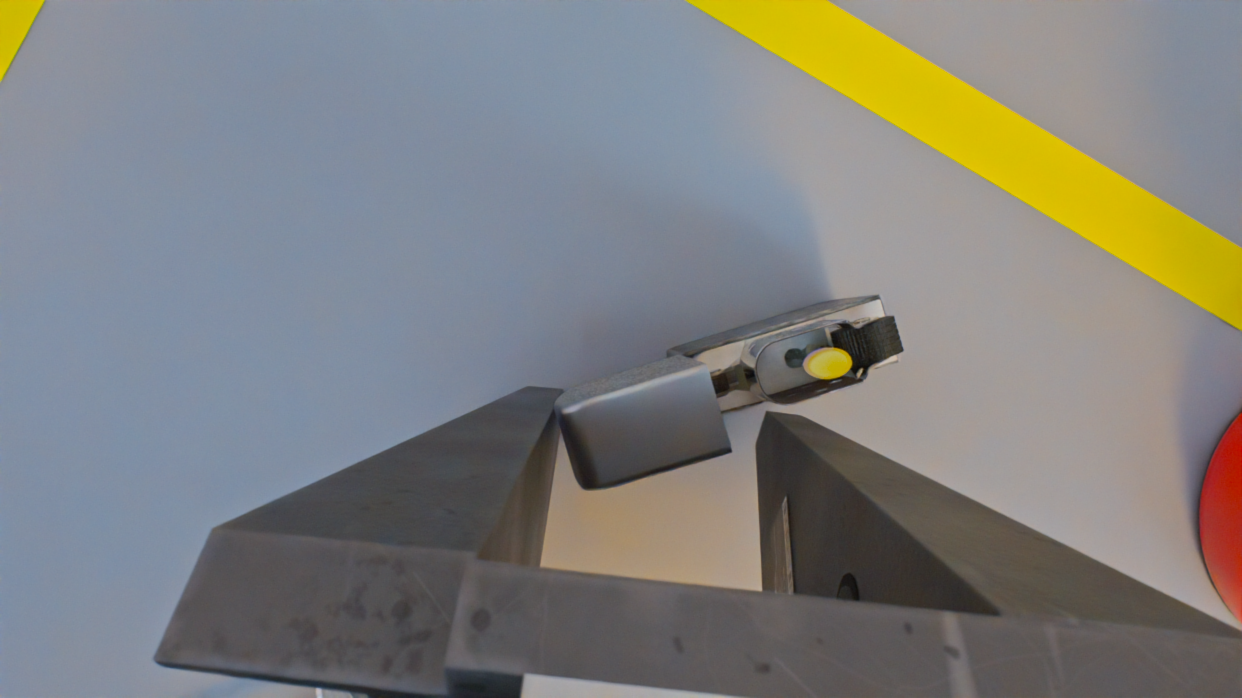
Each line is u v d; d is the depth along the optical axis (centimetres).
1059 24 18.6
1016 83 18.6
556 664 5.1
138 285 18.5
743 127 18.6
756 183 18.6
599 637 5.2
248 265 18.6
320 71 18.5
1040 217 18.7
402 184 18.6
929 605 7.2
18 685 18.8
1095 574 7.3
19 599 18.7
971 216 18.7
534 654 5.1
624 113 18.6
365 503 7.0
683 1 18.5
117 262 18.5
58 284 18.5
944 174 18.7
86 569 18.7
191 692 18.8
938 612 5.5
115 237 18.5
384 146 18.5
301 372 18.6
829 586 10.3
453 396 18.7
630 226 18.6
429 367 18.7
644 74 18.5
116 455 18.6
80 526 18.7
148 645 18.8
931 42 18.6
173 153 18.5
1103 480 18.9
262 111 18.5
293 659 5.5
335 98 18.5
